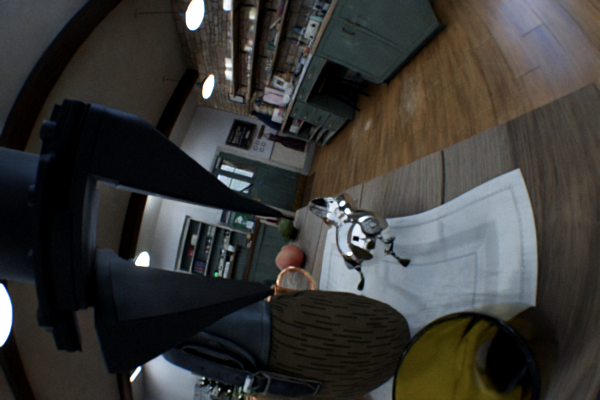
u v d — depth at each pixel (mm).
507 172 110
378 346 125
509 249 97
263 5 1690
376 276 255
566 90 262
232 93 3334
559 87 295
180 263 3487
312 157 4670
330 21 1320
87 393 1025
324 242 476
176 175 58
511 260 93
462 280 132
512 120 105
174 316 57
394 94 1757
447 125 1047
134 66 1670
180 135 3852
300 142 4604
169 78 2588
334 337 120
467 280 127
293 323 124
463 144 162
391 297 213
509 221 102
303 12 1787
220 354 106
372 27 1274
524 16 338
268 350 115
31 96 447
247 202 81
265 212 89
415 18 1041
